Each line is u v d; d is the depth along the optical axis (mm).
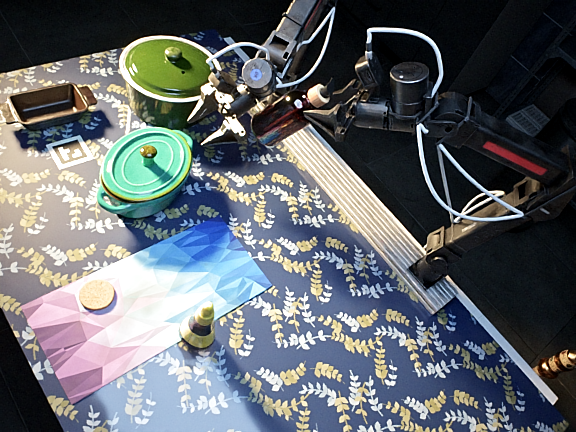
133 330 910
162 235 1047
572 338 2130
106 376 850
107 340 886
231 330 967
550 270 2340
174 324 939
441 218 2333
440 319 1125
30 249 946
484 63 2727
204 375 901
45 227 981
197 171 1176
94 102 1152
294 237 1143
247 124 1318
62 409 802
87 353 863
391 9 2777
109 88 1253
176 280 994
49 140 1107
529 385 1088
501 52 2757
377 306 1097
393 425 947
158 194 993
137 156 1038
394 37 2838
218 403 879
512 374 1093
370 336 1047
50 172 1059
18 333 851
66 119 1123
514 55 2894
